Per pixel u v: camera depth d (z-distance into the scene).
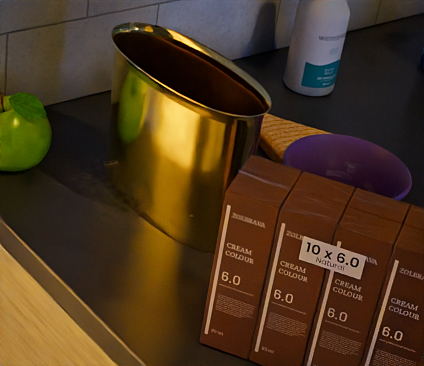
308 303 0.869
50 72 1.210
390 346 0.860
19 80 1.188
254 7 1.369
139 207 1.074
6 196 1.074
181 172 1.011
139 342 0.922
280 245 0.852
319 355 0.890
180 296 0.981
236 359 0.921
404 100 1.367
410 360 0.860
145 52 1.092
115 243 1.034
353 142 1.139
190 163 0.999
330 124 1.288
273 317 0.888
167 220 1.048
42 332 1.034
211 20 1.332
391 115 1.329
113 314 0.948
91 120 1.220
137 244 1.038
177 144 1.000
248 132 0.967
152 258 1.023
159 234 1.056
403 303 0.836
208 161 0.987
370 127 1.296
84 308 0.956
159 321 0.949
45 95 1.222
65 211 1.067
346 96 1.354
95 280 0.984
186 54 1.071
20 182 1.098
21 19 1.148
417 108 1.354
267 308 0.886
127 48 1.086
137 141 1.043
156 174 1.036
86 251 1.018
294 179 0.873
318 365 0.895
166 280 0.998
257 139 0.984
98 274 0.991
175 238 1.051
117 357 0.933
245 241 0.862
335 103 1.335
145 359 0.906
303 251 0.846
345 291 0.850
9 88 1.184
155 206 1.053
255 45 1.407
